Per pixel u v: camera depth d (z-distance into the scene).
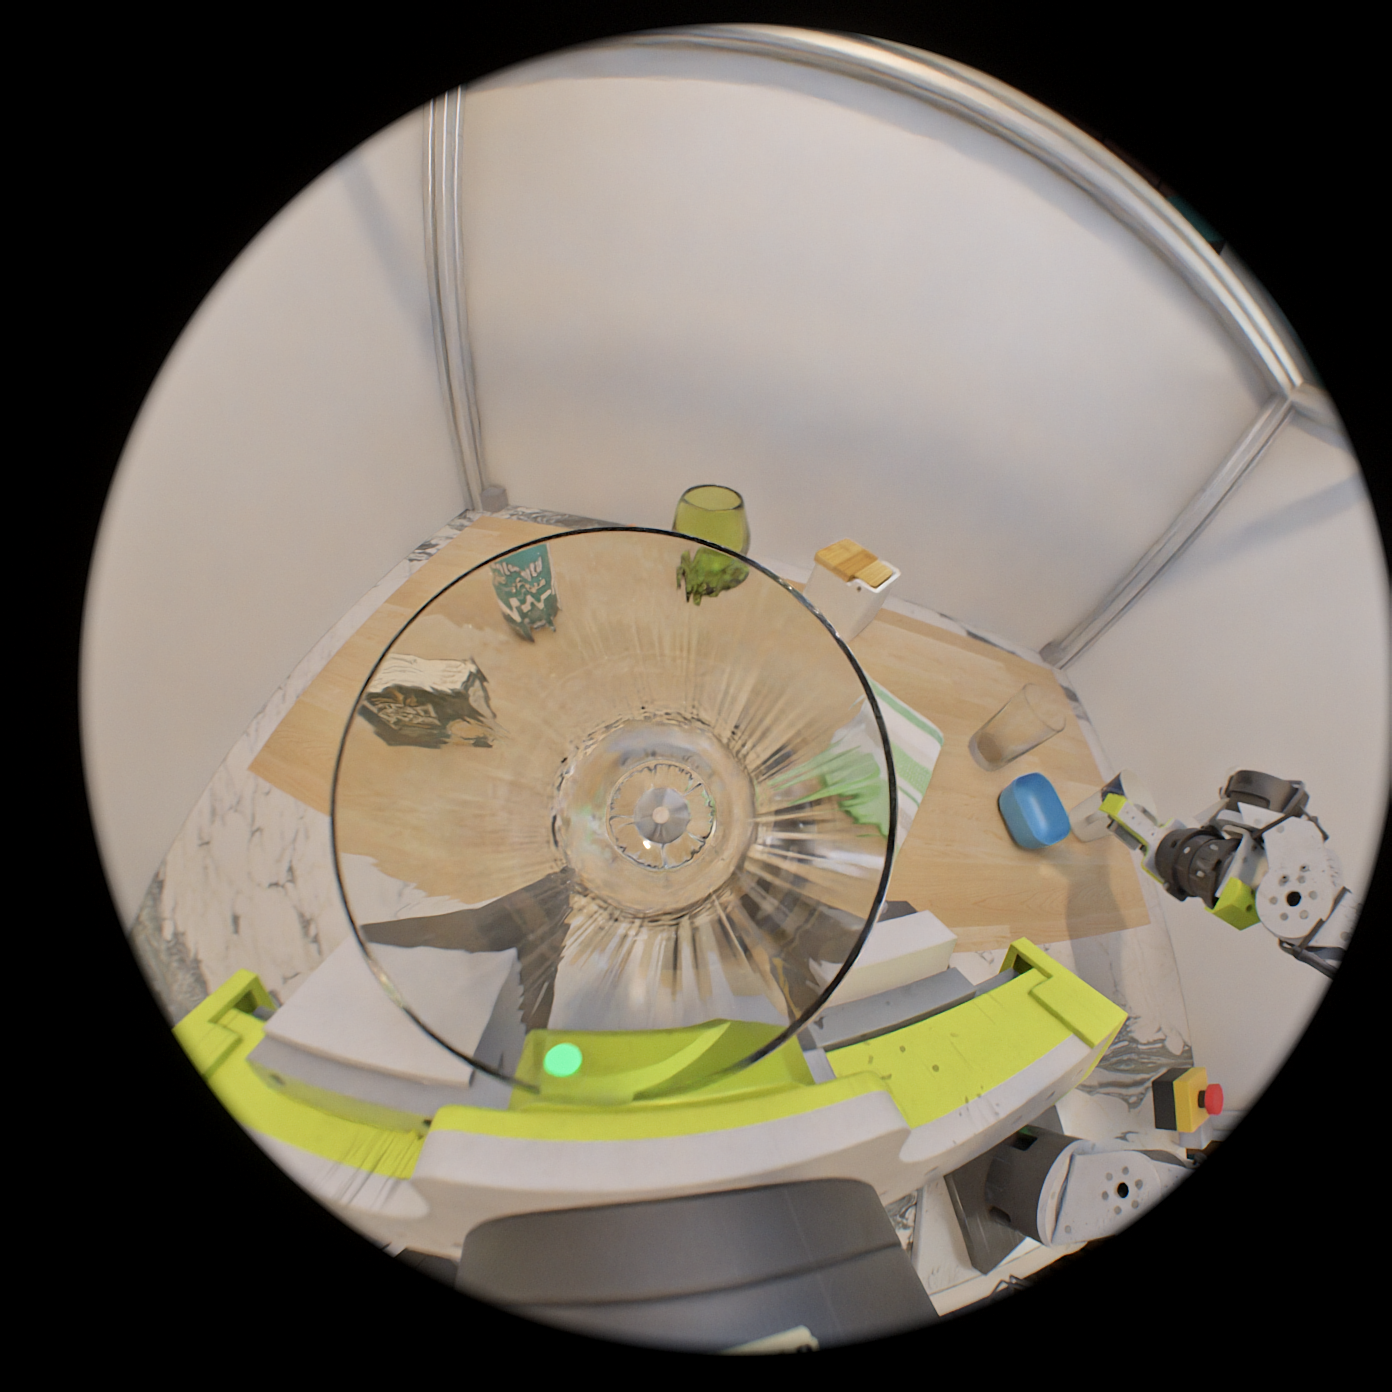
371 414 0.308
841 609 0.518
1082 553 0.529
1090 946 0.316
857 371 0.403
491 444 0.517
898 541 0.598
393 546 0.435
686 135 0.187
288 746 0.254
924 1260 0.103
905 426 0.449
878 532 0.592
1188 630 0.418
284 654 0.288
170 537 0.124
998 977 0.065
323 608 0.336
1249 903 0.120
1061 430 0.389
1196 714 0.389
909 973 0.063
